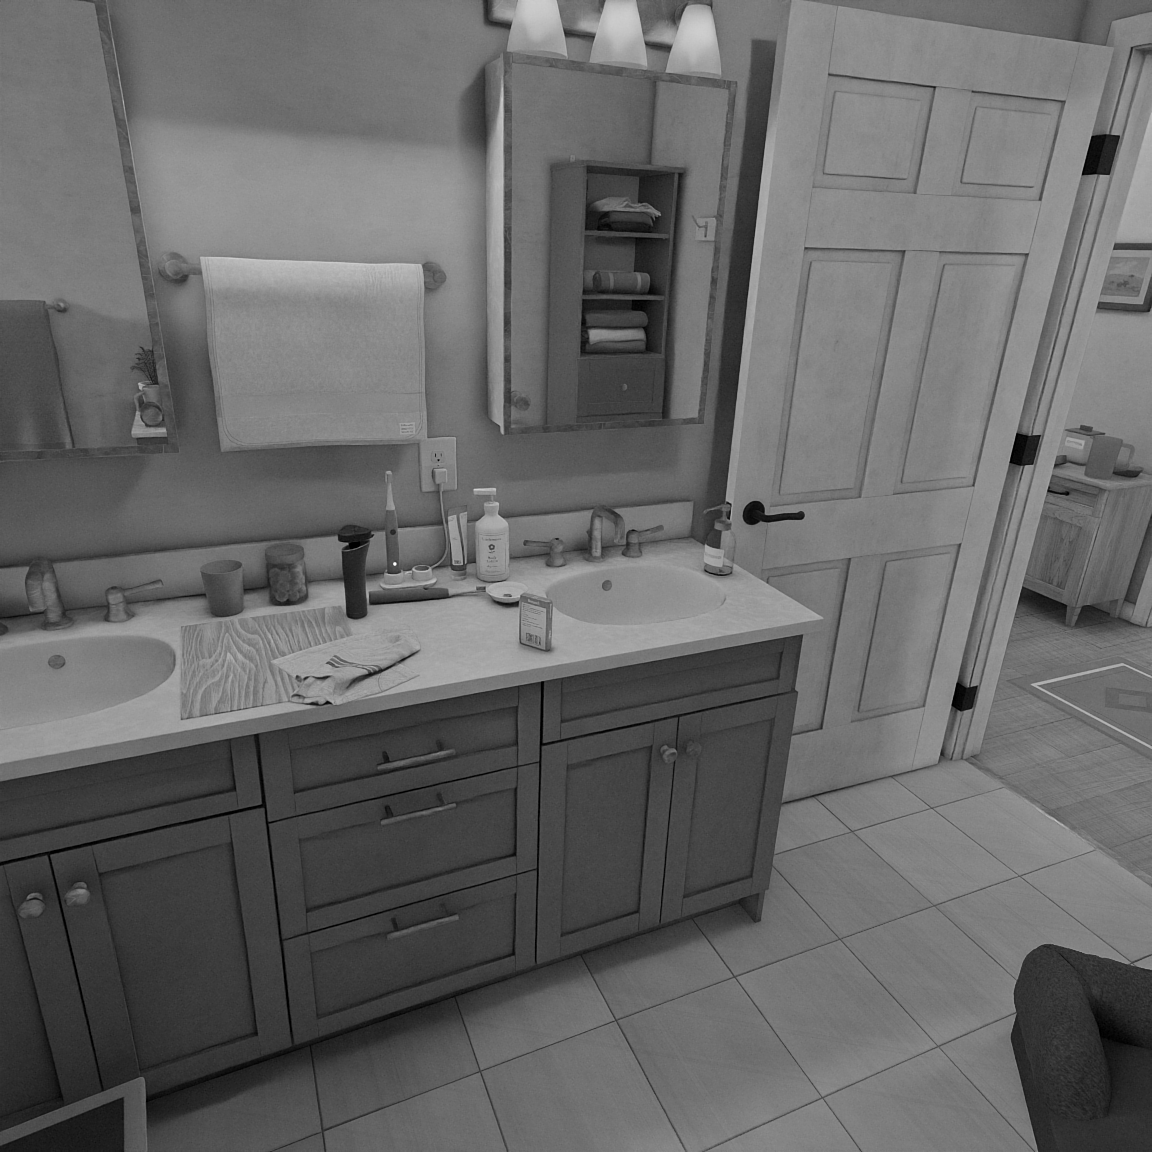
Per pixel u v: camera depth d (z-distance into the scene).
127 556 1.655
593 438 1.998
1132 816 2.559
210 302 1.493
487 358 1.819
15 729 1.259
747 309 1.904
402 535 1.868
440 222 1.685
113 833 1.310
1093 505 3.667
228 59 1.456
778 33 1.708
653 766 1.730
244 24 1.448
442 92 1.605
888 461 2.196
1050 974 1.680
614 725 1.648
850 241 1.911
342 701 1.359
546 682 1.543
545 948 1.792
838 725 2.496
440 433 1.841
